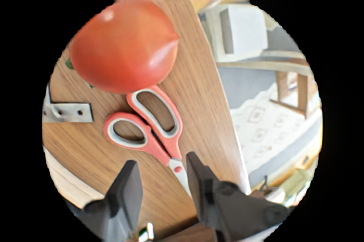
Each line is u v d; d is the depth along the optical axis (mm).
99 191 158
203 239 209
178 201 214
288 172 2283
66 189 113
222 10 610
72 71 93
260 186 2033
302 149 2034
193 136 159
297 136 1754
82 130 118
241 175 232
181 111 139
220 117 157
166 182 183
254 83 1103
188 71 122
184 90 129
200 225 232
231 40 660
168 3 91
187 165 90
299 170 2200
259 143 1512
